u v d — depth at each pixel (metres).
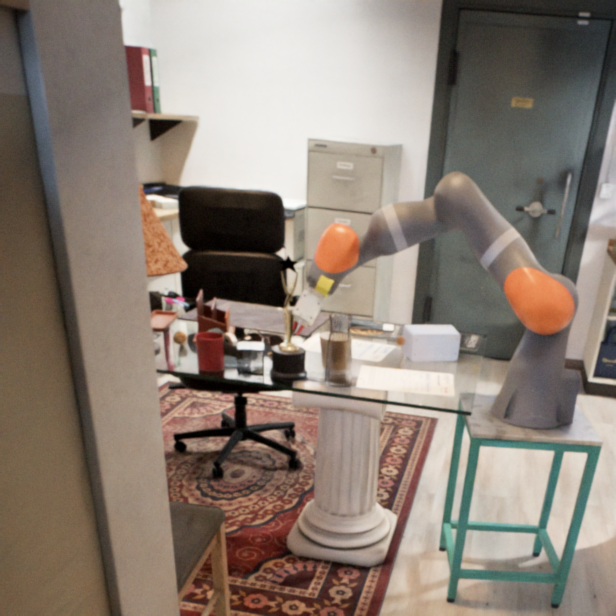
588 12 4.015
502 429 2.170
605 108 4.226
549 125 4.322
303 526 2.667
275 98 4.505
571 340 4.952
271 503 2.971
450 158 4.510
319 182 4.129
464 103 4.340
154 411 1.054
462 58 4.225
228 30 4.361
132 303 0.942
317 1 4.208
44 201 0.763
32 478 0.819
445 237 4.749
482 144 4.435
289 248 4.470
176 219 4.037
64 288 0.809
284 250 4.481
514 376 2.182
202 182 4.840
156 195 4.443
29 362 0.781
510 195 4.553
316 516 2.645
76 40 0.743
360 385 2.094
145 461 1.051
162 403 3.842
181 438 3.281
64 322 0.833
